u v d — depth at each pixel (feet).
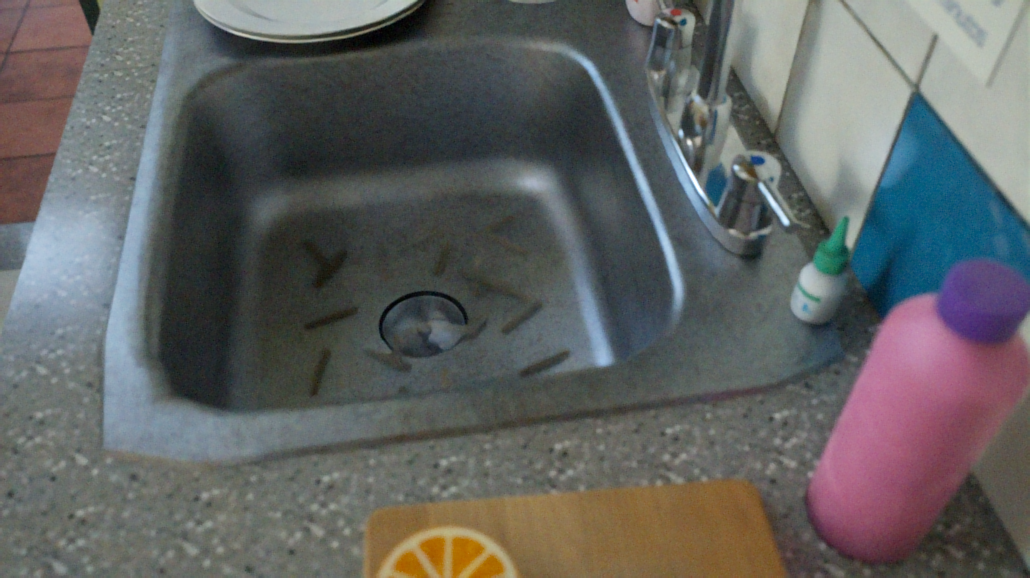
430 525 1.569
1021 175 1.481
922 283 1.807
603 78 2.632
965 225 1.645
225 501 1.683
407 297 2.804
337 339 2.656
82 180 2.332
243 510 1.670
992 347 1.229
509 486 1.705
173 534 1.637
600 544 1.544
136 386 1.849
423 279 2.831
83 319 1.999
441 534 1.435
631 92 2.576
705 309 1.995
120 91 2.611
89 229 2.203
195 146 2.530
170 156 2.380
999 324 1.182
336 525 1.649
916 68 1.741
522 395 1.832
